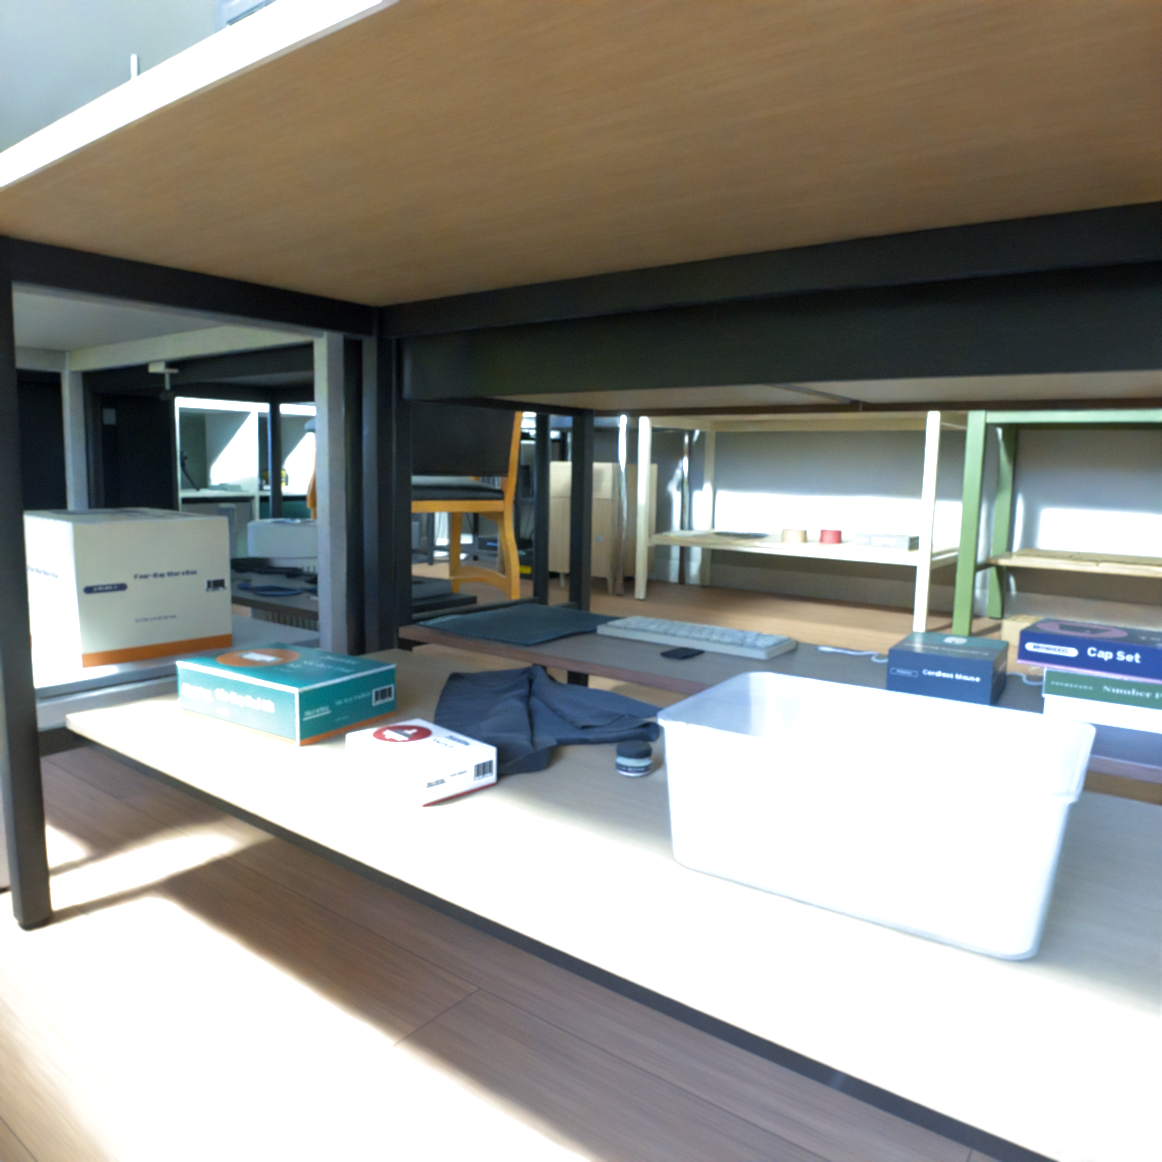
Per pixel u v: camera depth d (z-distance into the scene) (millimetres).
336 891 1060
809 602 3483
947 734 937
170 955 910
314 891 1059
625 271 997
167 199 744
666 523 4038
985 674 1004
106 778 1414
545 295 1070
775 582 3732
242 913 1002
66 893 1033
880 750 889
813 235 828
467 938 961
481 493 2988
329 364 1332
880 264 824
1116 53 447
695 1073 749
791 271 878
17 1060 738
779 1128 685
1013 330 865
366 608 1324
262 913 1003
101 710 974
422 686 1113
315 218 801
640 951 510
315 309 1175
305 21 457
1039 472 3077
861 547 3046
